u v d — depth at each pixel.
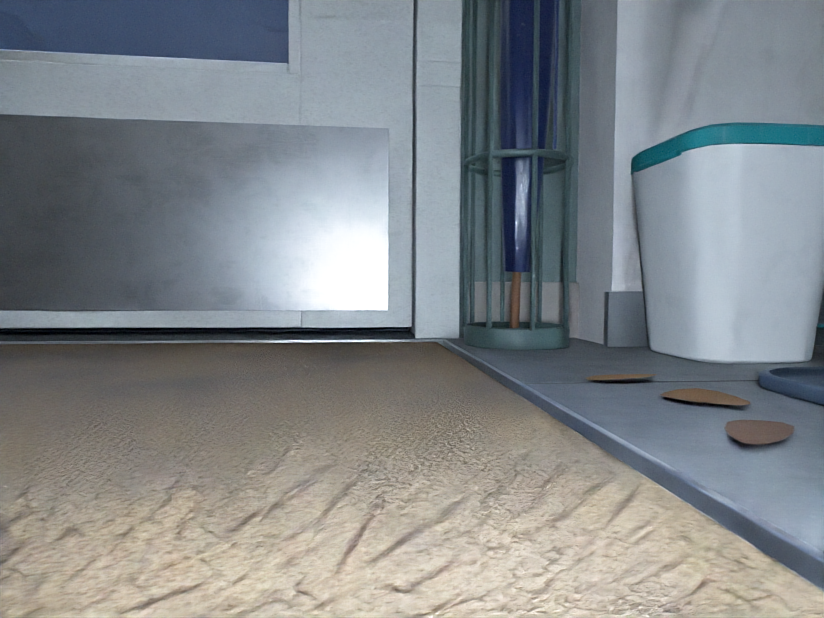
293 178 0.693
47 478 0.202
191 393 0.358
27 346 0.613
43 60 0.663
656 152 0.544
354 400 0.339
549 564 0.142
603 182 0.660
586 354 0.562
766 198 0.482
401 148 0.707
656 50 0.634
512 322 0.651
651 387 0.382
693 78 0.640
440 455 0.231
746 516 0.169
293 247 0.696
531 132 0.612
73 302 0.671
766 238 0.486
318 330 0.732
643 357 0.541
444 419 0.293
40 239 0.664
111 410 0.309
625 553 0.148
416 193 0.708
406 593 0.128
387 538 0.156
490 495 0.188
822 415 0.303
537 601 0.125
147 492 0.189
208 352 0.569
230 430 0.269
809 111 0.657
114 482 0.198
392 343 0.664
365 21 0.697
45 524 0.164
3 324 0.665
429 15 0.701
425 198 0.709
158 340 0.673
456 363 0.500
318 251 0.700
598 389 0.374
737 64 0.645
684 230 0.514
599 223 0.670
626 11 0.629
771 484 0.197
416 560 0.144
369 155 0.702
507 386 0.417
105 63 0.670
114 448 0.239
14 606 0.122
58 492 0.189
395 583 0.132
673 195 0.525
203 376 0.423
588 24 0.702
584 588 0.131
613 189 0.635
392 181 0.707
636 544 0.153
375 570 0.138
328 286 0.702
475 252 0.722
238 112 0.685
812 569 0.145
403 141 0.707
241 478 0.203
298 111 0.692
